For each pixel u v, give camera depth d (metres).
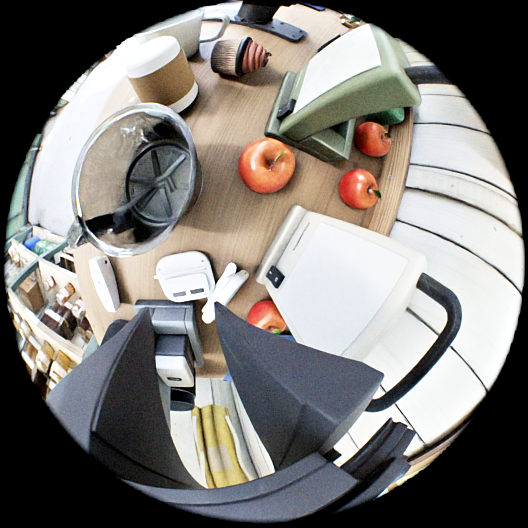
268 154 0.127
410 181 0.169
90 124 0.325
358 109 0.059
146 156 0.124
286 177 0.141
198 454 0.268
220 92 0.116
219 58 0.064
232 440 0.390
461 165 0.069
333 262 0.129
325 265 0.136
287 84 0.114
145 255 0.176
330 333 0.106
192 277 0.190
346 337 0.093
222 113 0.132
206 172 0.161
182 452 0.262
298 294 0.154
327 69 0.052
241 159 0.132
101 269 0.135
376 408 0.054
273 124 0.139
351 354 0.086
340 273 0.119
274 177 0.135
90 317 0.170
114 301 0.160
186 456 0.250
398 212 0.202
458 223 0.098
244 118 0.142
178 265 0.183
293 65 0.107
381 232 0.218
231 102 0.127
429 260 0.145
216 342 0.276
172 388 0.191
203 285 0.199
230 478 0.188
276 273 0.196
